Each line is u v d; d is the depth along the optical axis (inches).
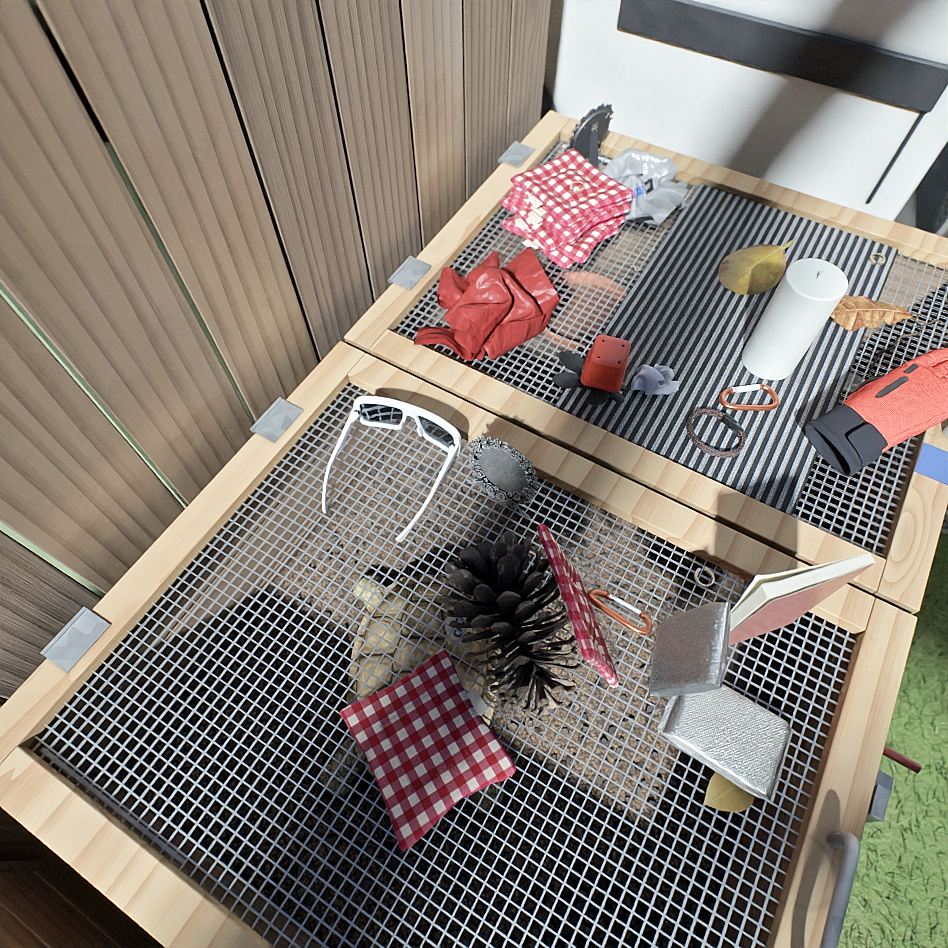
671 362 36.23
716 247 40.87
